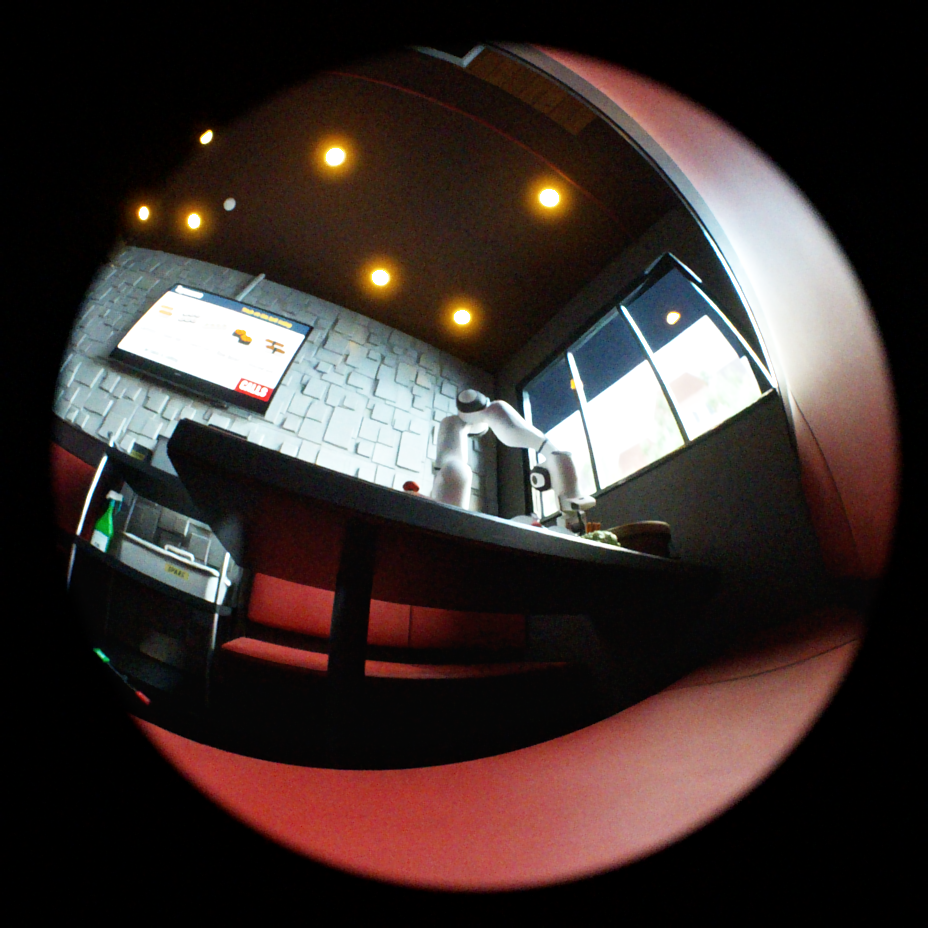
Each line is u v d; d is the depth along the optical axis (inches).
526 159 52.49
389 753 28.12
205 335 54.85
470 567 18.06
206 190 41.94
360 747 15.42
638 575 22.51
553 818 3.52
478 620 59.51
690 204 10.37
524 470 88.52
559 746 8.60
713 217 8.99
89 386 30.87
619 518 55.67
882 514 3.59
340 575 21.90
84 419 29.04
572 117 39.11
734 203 4.45
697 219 11.17
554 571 19.22
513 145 49.08
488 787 5.46
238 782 2.74
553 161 52.15
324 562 19.31
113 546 29.37
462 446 43.50
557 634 58.15
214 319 57.72
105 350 35.22
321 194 57.32
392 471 77.28
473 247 77.03
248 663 23.47
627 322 69.21
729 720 5.99
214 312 58.24
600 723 11.01
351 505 11.91
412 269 82.95
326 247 72.88
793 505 27.59
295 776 4.26
